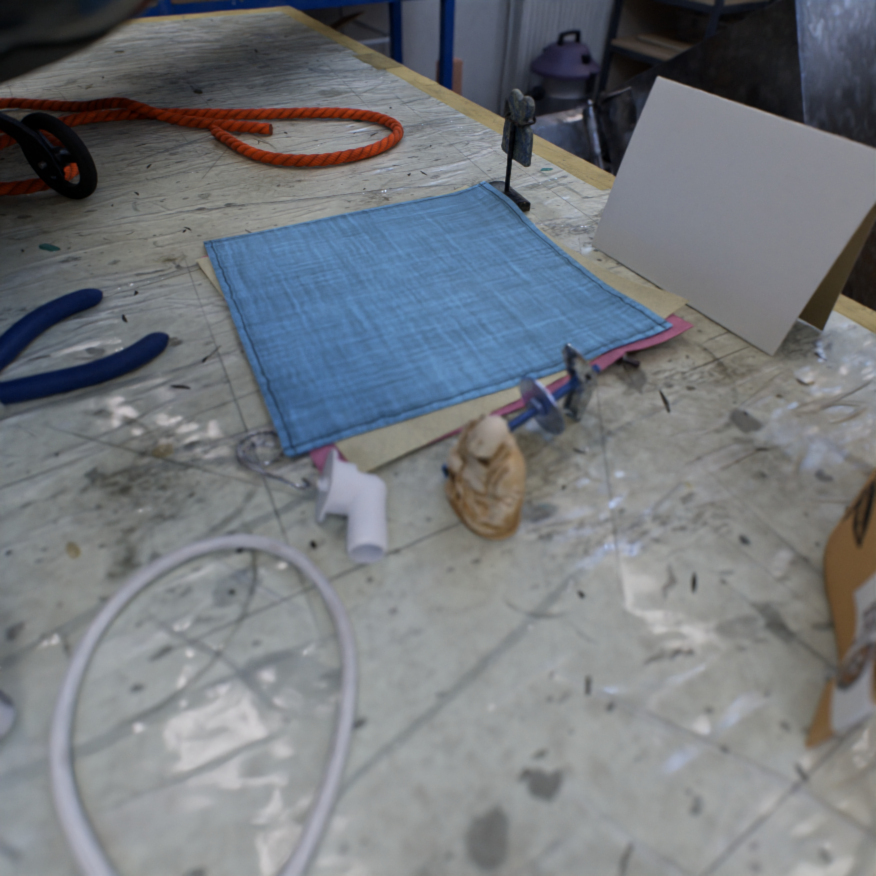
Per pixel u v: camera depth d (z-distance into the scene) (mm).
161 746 179
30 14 133
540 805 170
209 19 892
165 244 399
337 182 477
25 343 311
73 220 420
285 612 211
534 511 245
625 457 268
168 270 375
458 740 182
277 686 192
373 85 669
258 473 257
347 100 629
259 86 657
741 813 170
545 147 542
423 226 416
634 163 366
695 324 345
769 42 1073
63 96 617
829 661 203
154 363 309
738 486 258
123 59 723
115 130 549
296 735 182
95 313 339
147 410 283
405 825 166
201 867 158
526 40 2635
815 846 165
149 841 162
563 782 174
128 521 237
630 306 342
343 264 377
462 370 303
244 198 452
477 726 185
